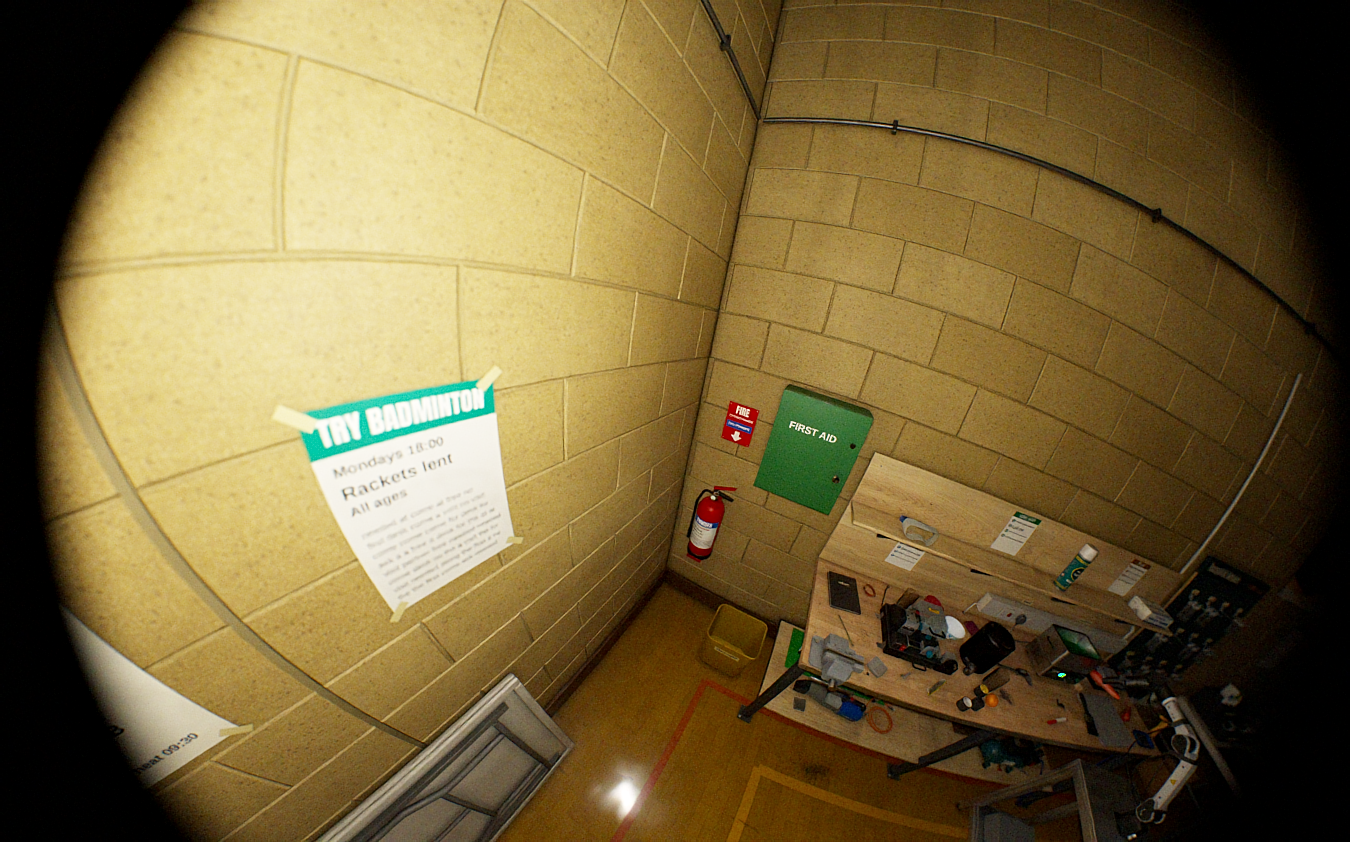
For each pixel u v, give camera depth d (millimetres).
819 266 972
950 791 660
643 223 616
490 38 174
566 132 349
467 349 377
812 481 1082
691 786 802
